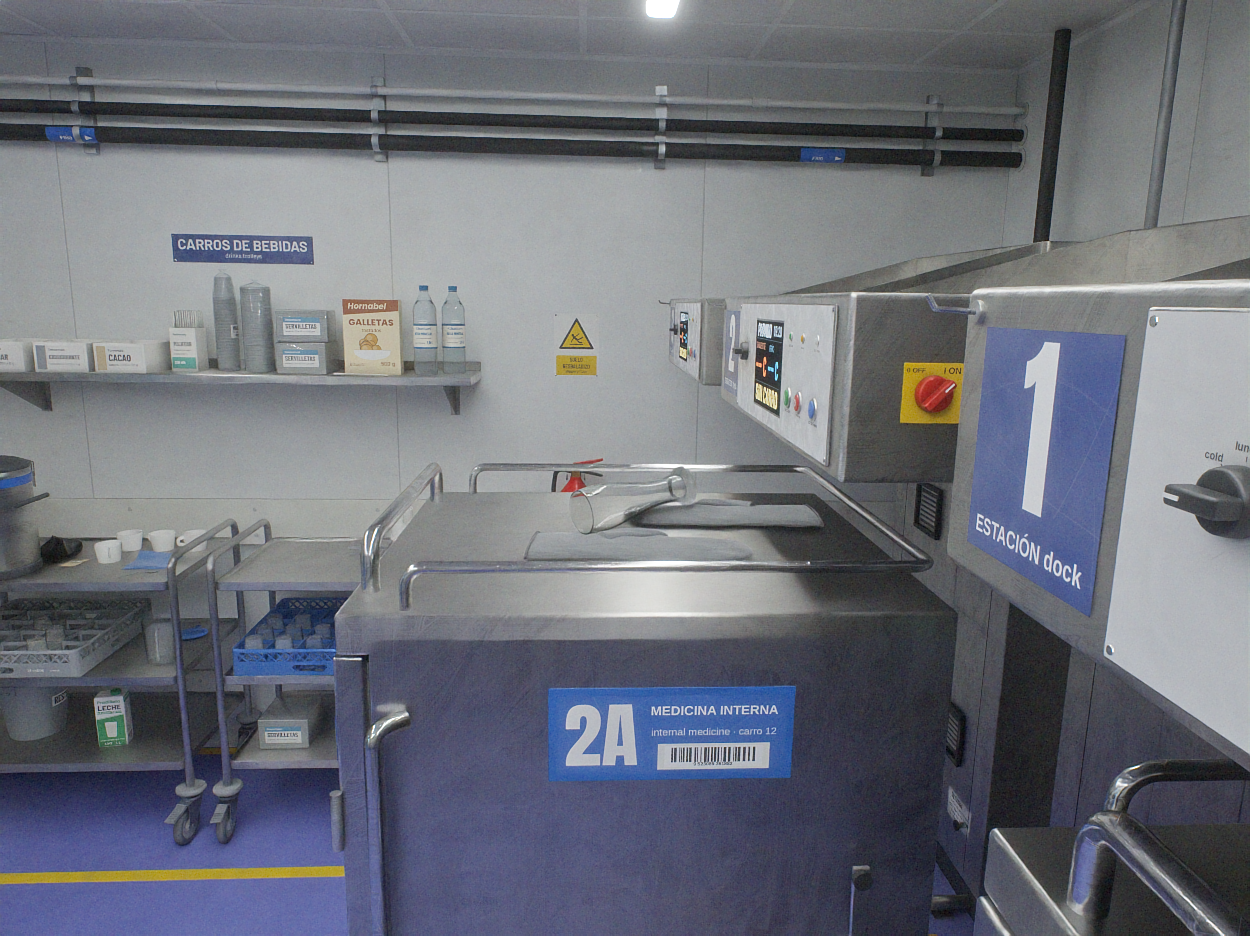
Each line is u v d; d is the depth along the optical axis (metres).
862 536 1.451
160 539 3.032
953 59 3.020
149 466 3.225
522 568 1.066
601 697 1.090
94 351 2.861
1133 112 2.474
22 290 3.078
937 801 1.150
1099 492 0.479
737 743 1.114
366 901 1.132
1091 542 0.486
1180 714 0.414
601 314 3.212
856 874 1.130
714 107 3.092
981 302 0.619
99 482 3.226
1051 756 2.354
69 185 3.019
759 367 1.388
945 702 1.122
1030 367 0.554
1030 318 0.555
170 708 3.193
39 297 3.086
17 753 2.863
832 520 1.556
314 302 3.144
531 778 1.109
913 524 2.874
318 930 2.442
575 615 1.070
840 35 2.774
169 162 3.023
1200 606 0.395
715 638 1.086
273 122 3.017
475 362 3.208
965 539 0.648
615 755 1.107
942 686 1.117
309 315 2.923
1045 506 0.535
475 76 3.025
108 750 2.892
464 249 3.138
